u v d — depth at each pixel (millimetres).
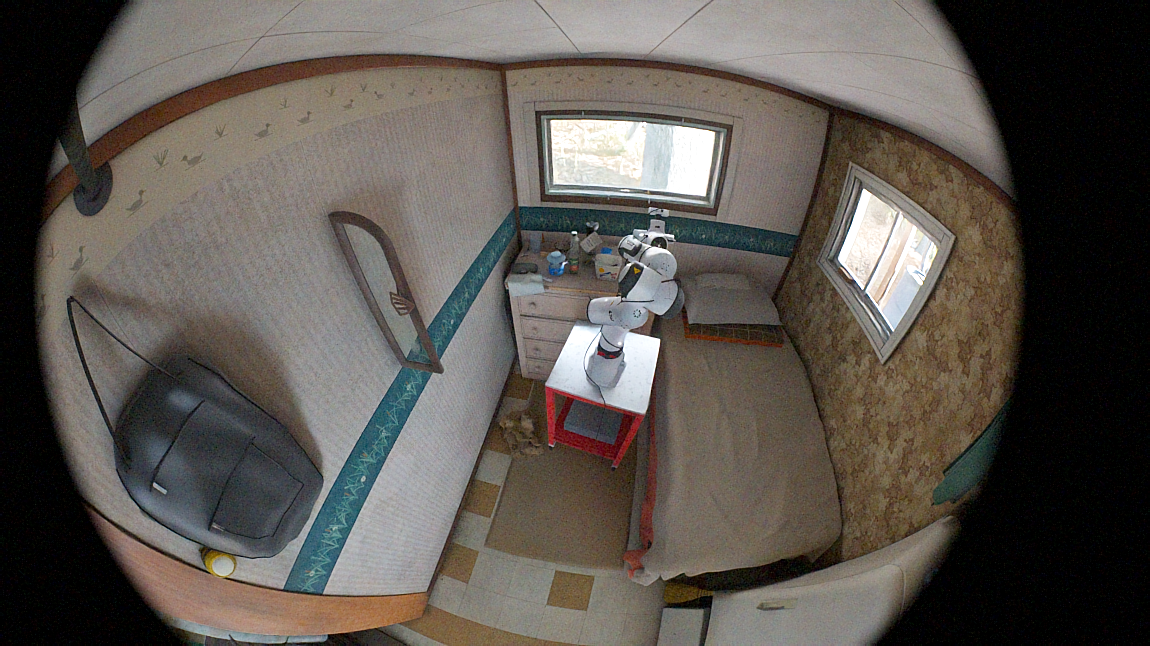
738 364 1420
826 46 236
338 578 494
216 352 327
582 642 755
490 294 1725
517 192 1931
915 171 411
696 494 923
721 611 525
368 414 769
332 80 490
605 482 1559
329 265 615
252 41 187
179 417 189
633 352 1385
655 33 595
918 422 337
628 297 843
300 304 537
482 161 1406
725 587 770
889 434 493
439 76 908
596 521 1363
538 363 2090
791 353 1380
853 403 812
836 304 1096
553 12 464
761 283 1818
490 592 1043
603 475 1598
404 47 600
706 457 1048
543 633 823
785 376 1277
